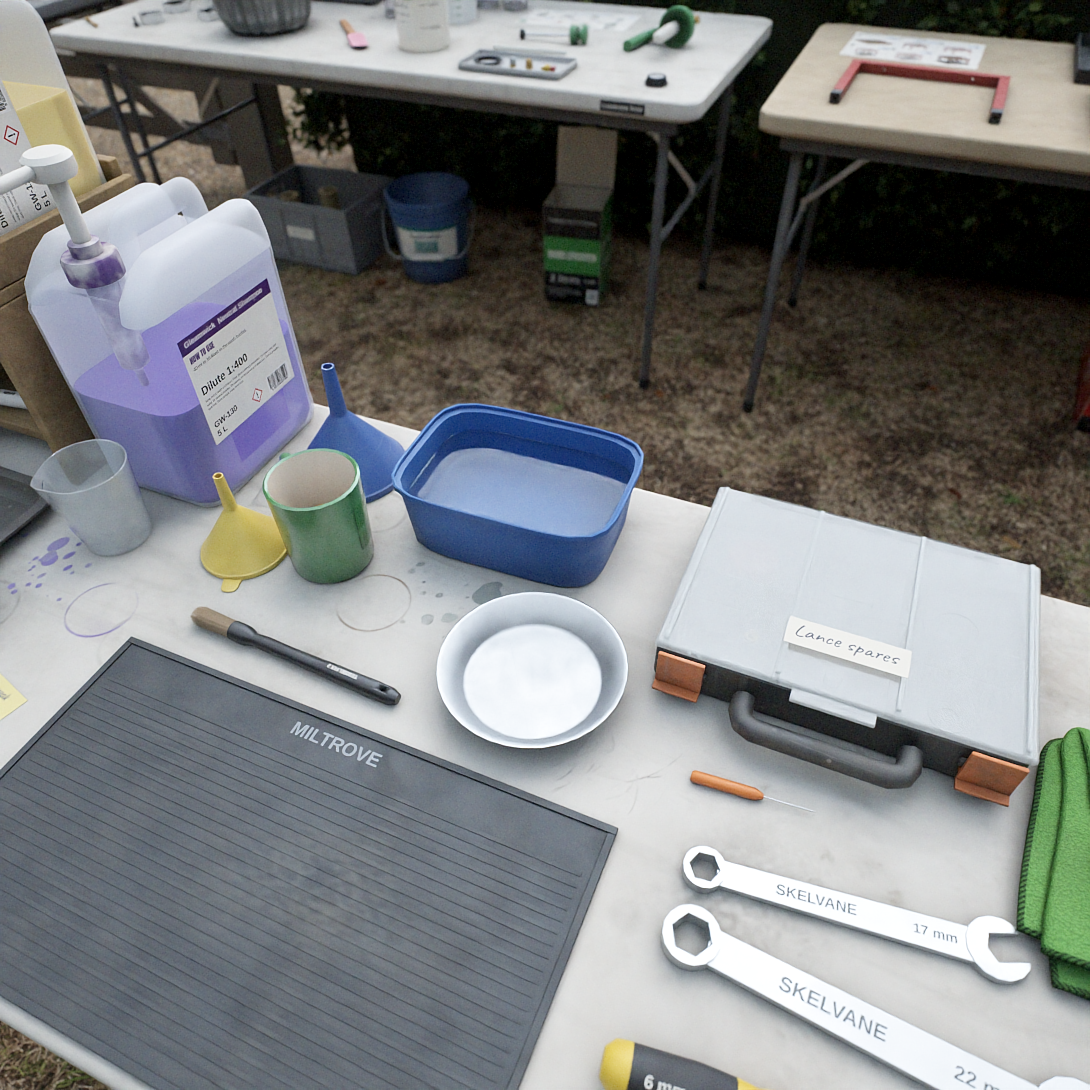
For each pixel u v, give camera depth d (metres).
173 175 3.358
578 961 0.502
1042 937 0.491
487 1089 0.452
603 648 0.652
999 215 2.399
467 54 1.896
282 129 3.075
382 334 2.442
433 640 0.680
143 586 0.729
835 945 0.505
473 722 0.603
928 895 0.526
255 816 0.569
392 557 0.749
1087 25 2.033
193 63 2.014
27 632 0.694
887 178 2.453
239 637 0.669
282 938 0.511
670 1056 0.443
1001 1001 0.481
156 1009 0.483
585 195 2.440
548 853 0.547
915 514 1.851
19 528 0.760
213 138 3.122
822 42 1.917
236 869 0.543
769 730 0.577
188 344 0.697
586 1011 0.482
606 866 0.543
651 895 0.529
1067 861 0.520
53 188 0.618
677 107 1.632
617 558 0.743
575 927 0.512
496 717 0.620
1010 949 0.501
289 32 2.069
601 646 0.654
